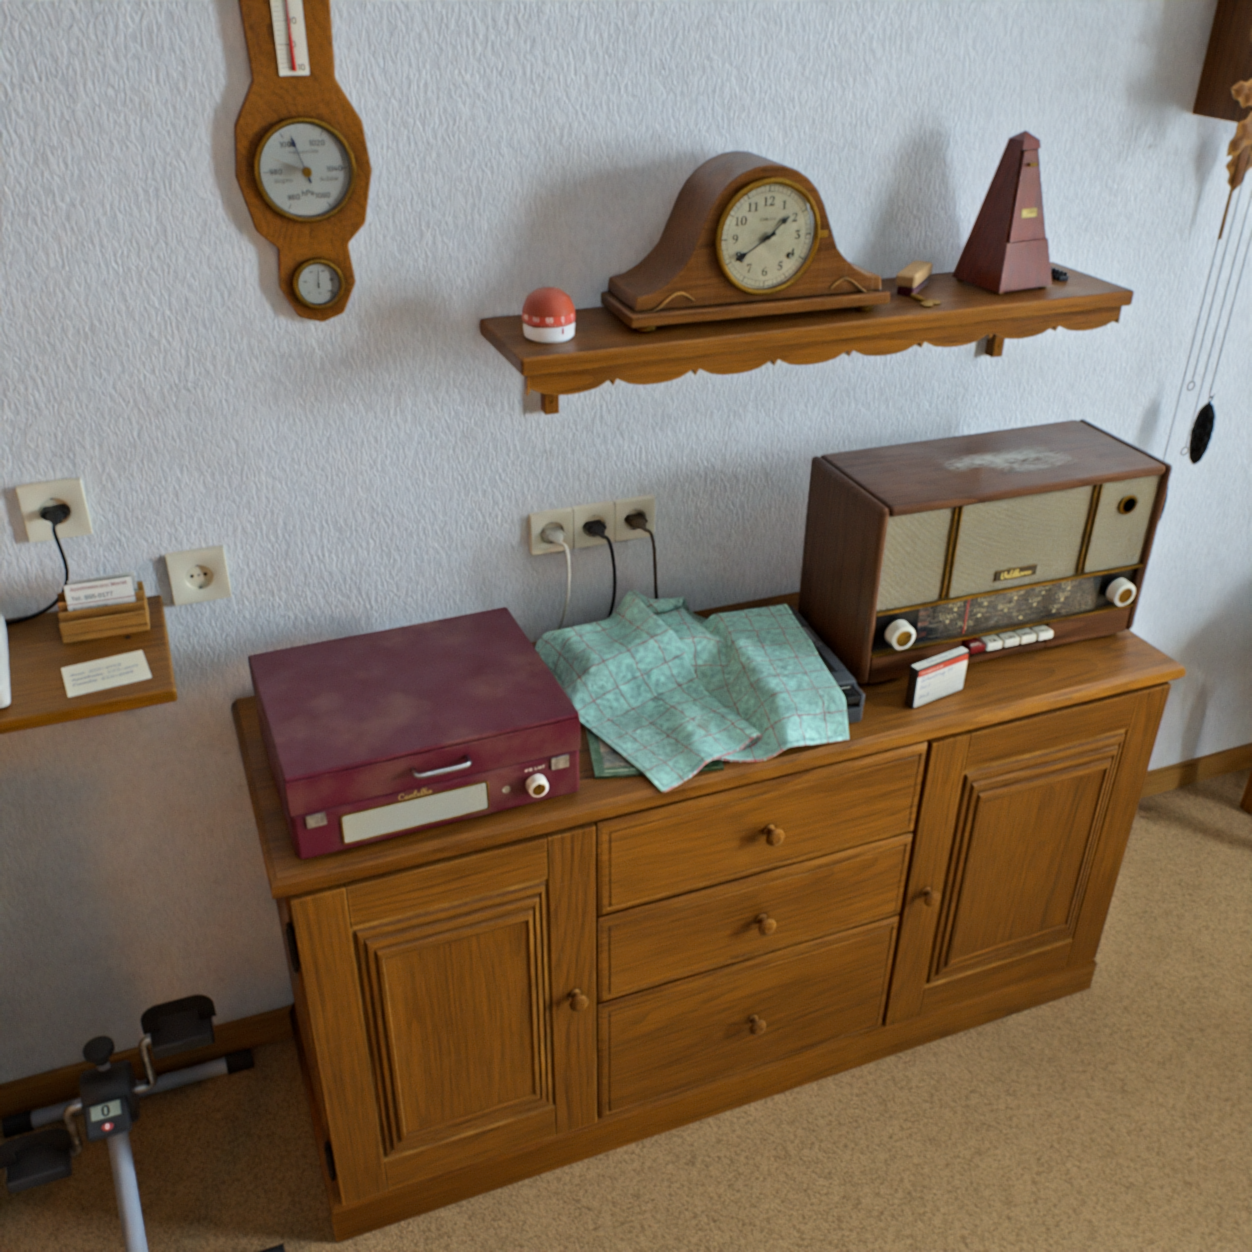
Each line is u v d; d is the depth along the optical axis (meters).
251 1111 2.106
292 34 1.471
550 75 1.624
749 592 2.165
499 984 1.735
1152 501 1.932
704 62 1.691
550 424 1.866
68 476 1.638
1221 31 1.949
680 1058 1.982
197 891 2.031
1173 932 2.498
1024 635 1.949
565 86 1.638
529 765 1.608
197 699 1.865
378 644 1.743
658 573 2.072
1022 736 1.917
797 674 1.827
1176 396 2.324
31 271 1.506
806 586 2.009
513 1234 1.914
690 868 1.780
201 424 1.671
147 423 1.644
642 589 2.076
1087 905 2.209
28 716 1.493
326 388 1.712
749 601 2.151
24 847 1.875
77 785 1.859
